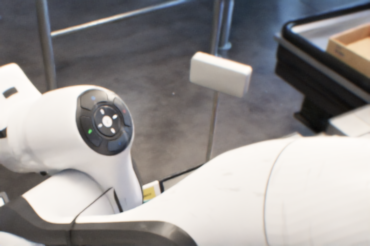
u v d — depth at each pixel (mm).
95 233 431
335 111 1670
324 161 337
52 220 486
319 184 330
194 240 386
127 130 518
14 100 604
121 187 543
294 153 359
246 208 365
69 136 496
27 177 1542
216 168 401
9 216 507
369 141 339
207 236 383
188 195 397
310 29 1809
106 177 530
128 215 425
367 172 315
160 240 390
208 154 1219
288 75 1820
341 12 1832
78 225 451
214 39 3175
